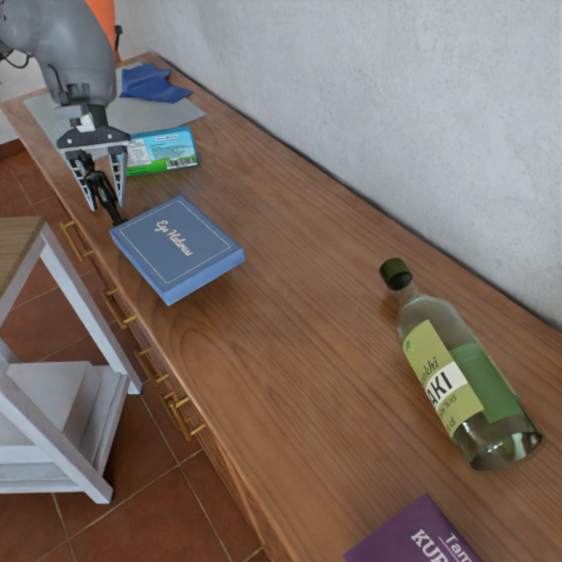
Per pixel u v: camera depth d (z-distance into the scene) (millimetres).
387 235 791
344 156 877
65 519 1399
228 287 750
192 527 1345
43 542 1366
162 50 1377
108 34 749
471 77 581
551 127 530
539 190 579
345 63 755
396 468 539
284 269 764
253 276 761
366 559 464
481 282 704
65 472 1244
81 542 1353
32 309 1972
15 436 1307
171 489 1420
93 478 1309
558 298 634
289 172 939
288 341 669
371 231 801
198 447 1497
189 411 1047
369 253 767
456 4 554
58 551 1345
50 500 1441
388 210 845
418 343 566
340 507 518
